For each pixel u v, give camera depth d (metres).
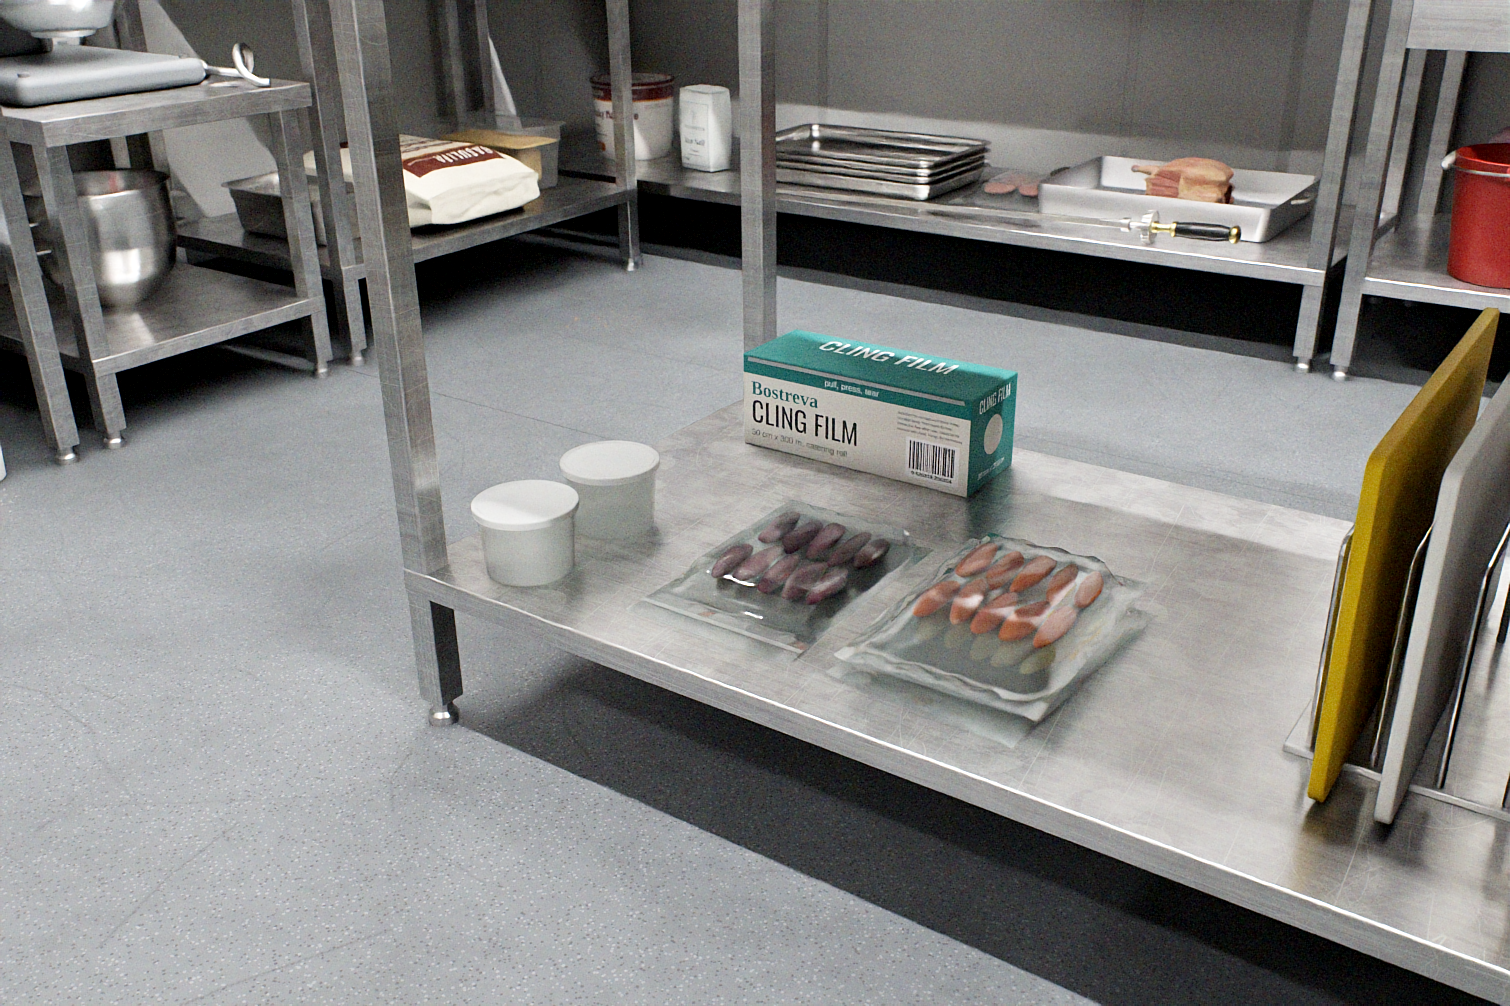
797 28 3.769
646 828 1.447
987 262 3.473
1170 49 3.236
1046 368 2.743
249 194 2.920
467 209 2.997
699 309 3.137
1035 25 3.396
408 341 1.436
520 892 1.360
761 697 1.301
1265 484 2.223
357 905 1.347
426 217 2.933
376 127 1.343
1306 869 1.073
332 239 2.701
